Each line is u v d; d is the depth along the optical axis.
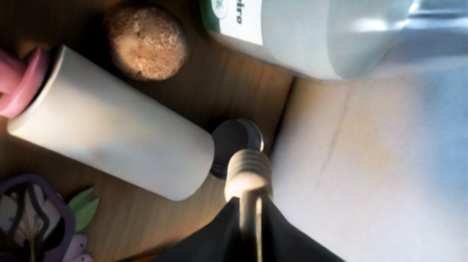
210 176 0.314
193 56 0.272
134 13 0.221
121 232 0.293
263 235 0.122
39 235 0.250
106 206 0.280
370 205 0.256
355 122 0.273
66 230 0.258
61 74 0.193
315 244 0.097
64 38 0.231
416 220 0.231
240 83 0.298
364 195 0.261
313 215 0.295
